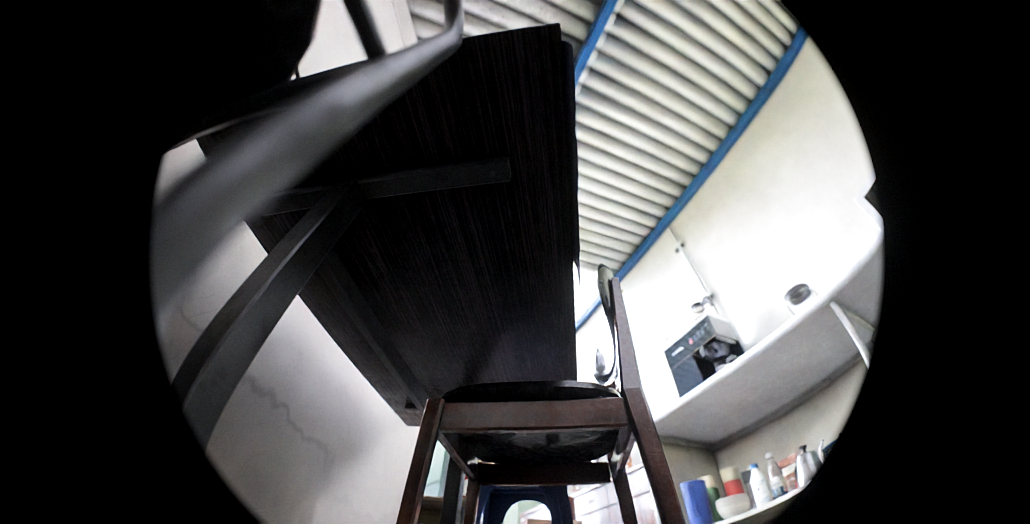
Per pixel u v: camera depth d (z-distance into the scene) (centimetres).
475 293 81.3
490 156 58.2
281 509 70.7
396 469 133.2
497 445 74.3
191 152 59.1
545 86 50.3
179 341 54.0
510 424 55.5
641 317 307.2
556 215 65.7
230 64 22.1
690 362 192.3
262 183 9.3
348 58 123.9
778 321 177.5
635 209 310.1
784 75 215.3
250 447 67.1
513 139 56.1
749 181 230.4
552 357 98.3
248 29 20.4
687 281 264.3
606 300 76.2
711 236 253.4
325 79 21.9
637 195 300.2
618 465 68.9
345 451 102.7
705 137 260.6
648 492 179.2
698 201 280.8
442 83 50.4
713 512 141.3
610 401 56.3
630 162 276.7
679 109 244.4
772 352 122.4
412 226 68.7
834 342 118.7
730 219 239.0
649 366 274.1
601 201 298.8
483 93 51.3
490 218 66.7
